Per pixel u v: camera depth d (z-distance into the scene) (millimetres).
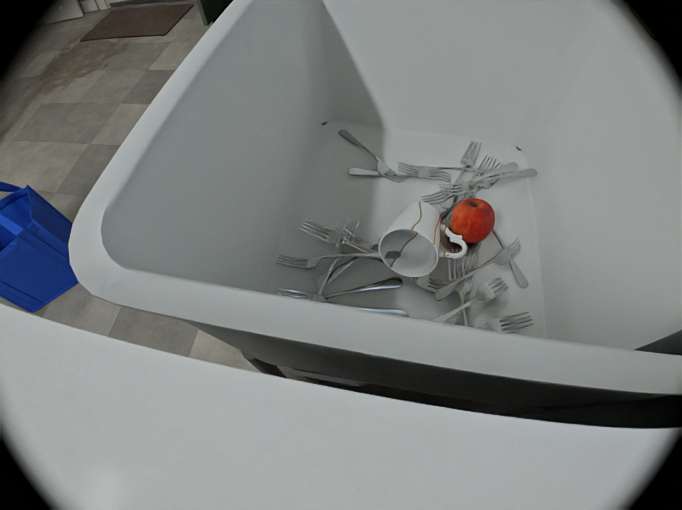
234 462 98
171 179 277
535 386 252
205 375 110
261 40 398
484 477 94
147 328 1055
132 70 1781
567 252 468
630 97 362
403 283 532
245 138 399
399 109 656
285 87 502
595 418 476
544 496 90
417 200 610
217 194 354
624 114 373
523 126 628
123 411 104
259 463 97
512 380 241
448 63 558
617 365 159
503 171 606
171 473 96
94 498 91
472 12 479
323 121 704
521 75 546
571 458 95
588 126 453
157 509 90
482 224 507
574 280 440
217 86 322
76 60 1903
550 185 546
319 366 385
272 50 434
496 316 503
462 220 515
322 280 521
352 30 541
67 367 111
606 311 365
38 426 101
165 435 101
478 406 927
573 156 485
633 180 350
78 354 114
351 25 534
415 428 102
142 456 98
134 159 236
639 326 310
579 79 485
